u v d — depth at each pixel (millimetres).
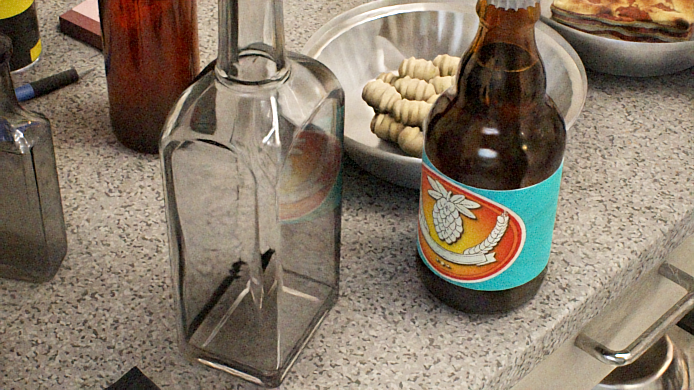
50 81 970
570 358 941
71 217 876
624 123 958
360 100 972
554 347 830
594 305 846
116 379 774
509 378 802
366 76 985
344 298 825
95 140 934
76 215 877
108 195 892
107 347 792
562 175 914
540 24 968
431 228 792
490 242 774
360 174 912
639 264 870
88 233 865
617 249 861
